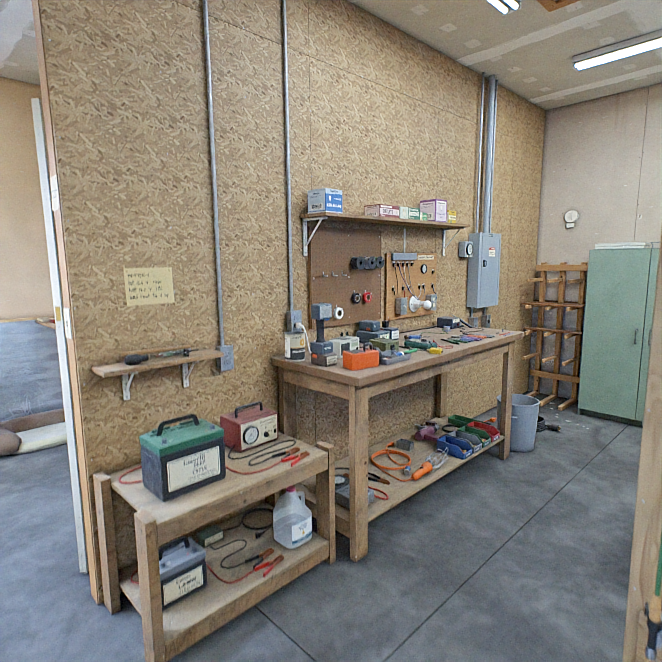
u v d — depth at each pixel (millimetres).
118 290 1823
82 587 2007
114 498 1897
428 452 2915
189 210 1998
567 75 3603
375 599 1911
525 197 4331
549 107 4358
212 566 1946
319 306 2136
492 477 2957
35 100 1780
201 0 1945
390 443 3008
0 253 3629
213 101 2027
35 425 3733
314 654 1652
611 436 3617
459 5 2587
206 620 1678
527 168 4296
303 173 2423
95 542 1862
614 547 2242
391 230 2985
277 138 2284
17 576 2086
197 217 2027
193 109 1966
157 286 1928
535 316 4707
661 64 3436
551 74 3577
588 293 3932
